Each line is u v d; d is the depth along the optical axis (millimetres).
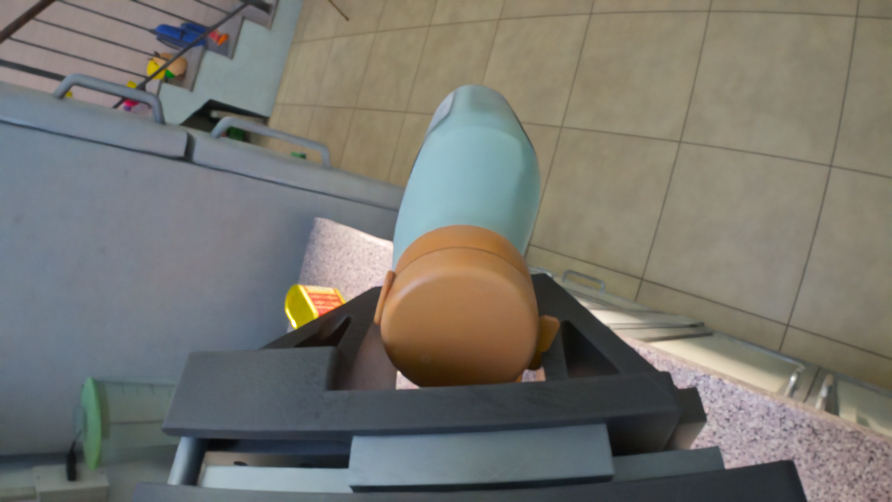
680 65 1320
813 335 1021
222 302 942
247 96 2908
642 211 1361
